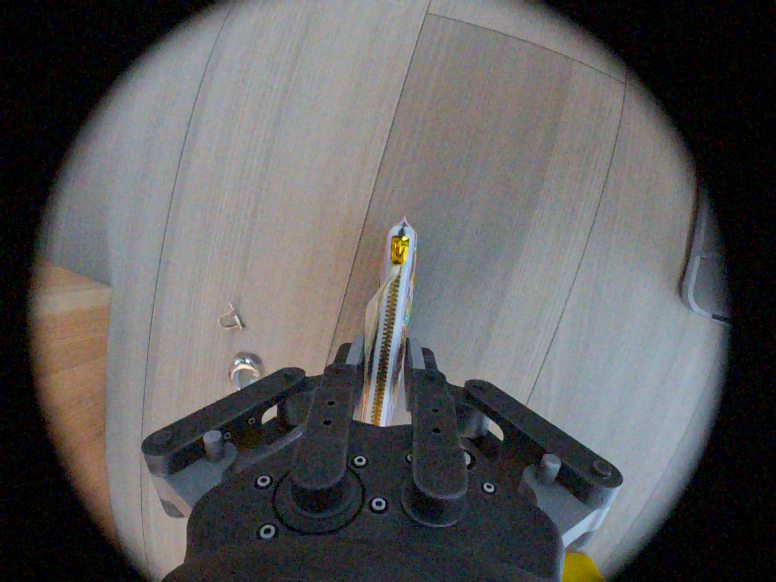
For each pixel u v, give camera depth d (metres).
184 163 0.217
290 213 0.217
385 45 0.193
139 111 0.214
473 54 0.189
